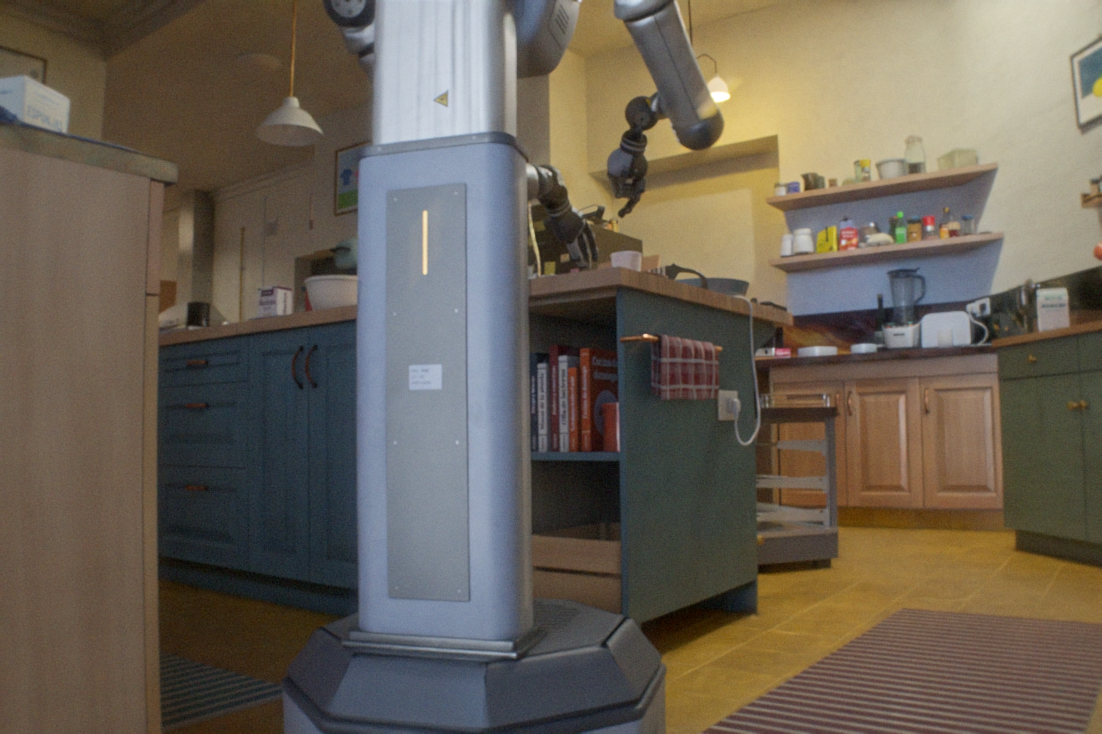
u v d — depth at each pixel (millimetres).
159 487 3085
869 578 2986
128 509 1042
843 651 2005
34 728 928
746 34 5298
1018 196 4007
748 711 1603
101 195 1035
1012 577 2861
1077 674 1704
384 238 1186
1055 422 3179
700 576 2221
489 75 1182
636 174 1935
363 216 1201
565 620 1298
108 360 1034
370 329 1182
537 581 2131
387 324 1173
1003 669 1776
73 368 997
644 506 2013
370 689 1076
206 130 7237
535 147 5703
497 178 1154
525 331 1196
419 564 1137
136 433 1058
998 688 1649
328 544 2525
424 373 1153
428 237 1166
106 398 1029
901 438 4399
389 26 1226
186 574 3055
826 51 4985
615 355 2192
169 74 6032
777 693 1707
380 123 1219
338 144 6894
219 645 2165
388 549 1150
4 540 919
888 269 4724
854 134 4869
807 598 2684
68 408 989
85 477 1001
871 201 4796
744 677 1847
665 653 2077
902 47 4717
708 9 5273
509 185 1163
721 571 2321
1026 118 3916
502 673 1067
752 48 5270
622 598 1946
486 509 1120
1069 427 3095
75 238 1006
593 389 2104
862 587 2825
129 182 1066
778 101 5155
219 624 2410
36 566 946
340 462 2497
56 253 987
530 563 1180
